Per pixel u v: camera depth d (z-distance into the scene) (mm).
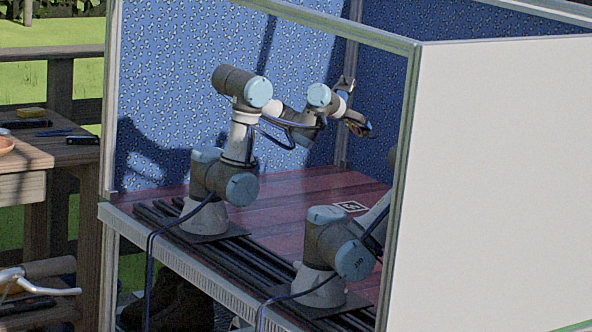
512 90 2217
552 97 2299
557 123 2334
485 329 2390
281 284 2600
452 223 2224
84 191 3457
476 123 2181
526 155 2303
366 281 2719
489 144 2222
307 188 3384
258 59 3346
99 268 3543
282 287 2542
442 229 2211
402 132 2101
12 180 3268
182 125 3249
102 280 3210
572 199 2443
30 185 3308
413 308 2228
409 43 2060
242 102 2663
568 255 2495
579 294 2566
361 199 3330
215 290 2642
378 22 3447
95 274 3540
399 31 3375
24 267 1911
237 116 2680
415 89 2061
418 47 2042
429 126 2103
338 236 2347
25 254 3881
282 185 3389
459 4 3163
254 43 3319
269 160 3486
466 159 2194
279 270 2708
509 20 3019
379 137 3500
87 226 3471
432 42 2079
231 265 2656
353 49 3523
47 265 1953
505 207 2311
